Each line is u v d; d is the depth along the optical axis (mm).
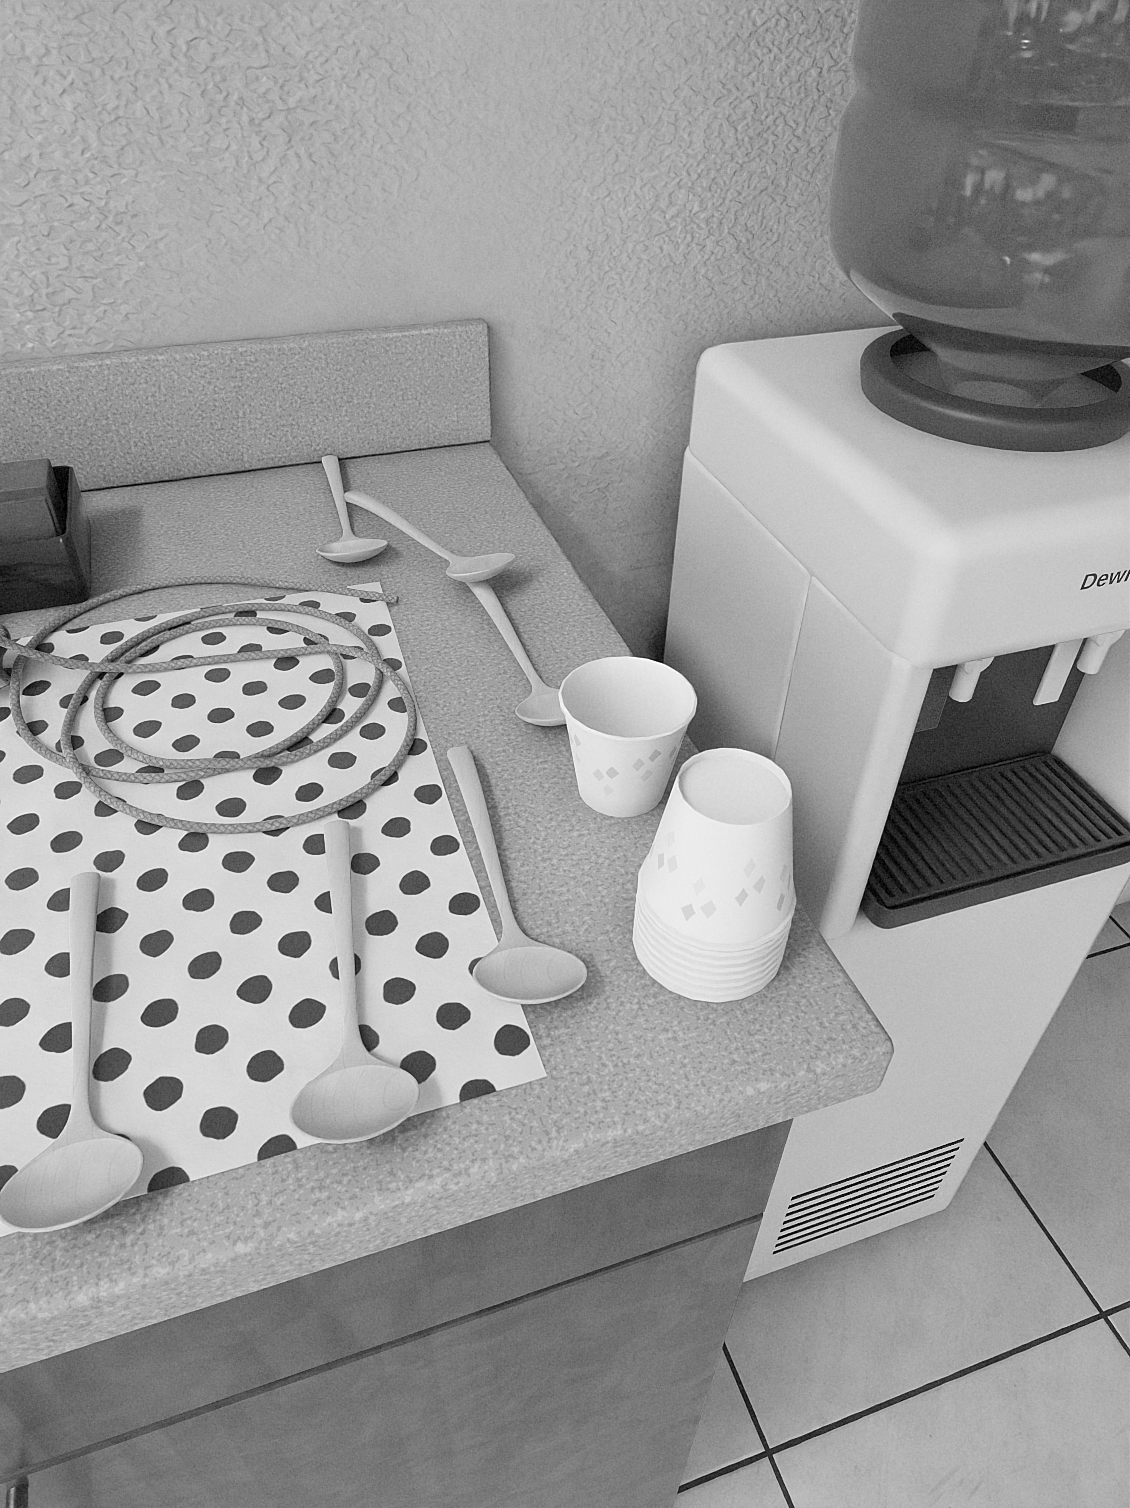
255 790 499
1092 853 834
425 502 730
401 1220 355
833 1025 404
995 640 621
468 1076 383
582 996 412
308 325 729
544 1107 375
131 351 695
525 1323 526
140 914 439
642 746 452
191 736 529
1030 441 640
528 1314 520
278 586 638
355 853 468
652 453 883
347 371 737
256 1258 340
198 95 626
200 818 484
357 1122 363
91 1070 382
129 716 540
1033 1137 1352
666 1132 378
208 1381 451
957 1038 956
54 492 640
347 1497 603
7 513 604
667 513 926
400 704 552
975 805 875
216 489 739
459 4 640
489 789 504
